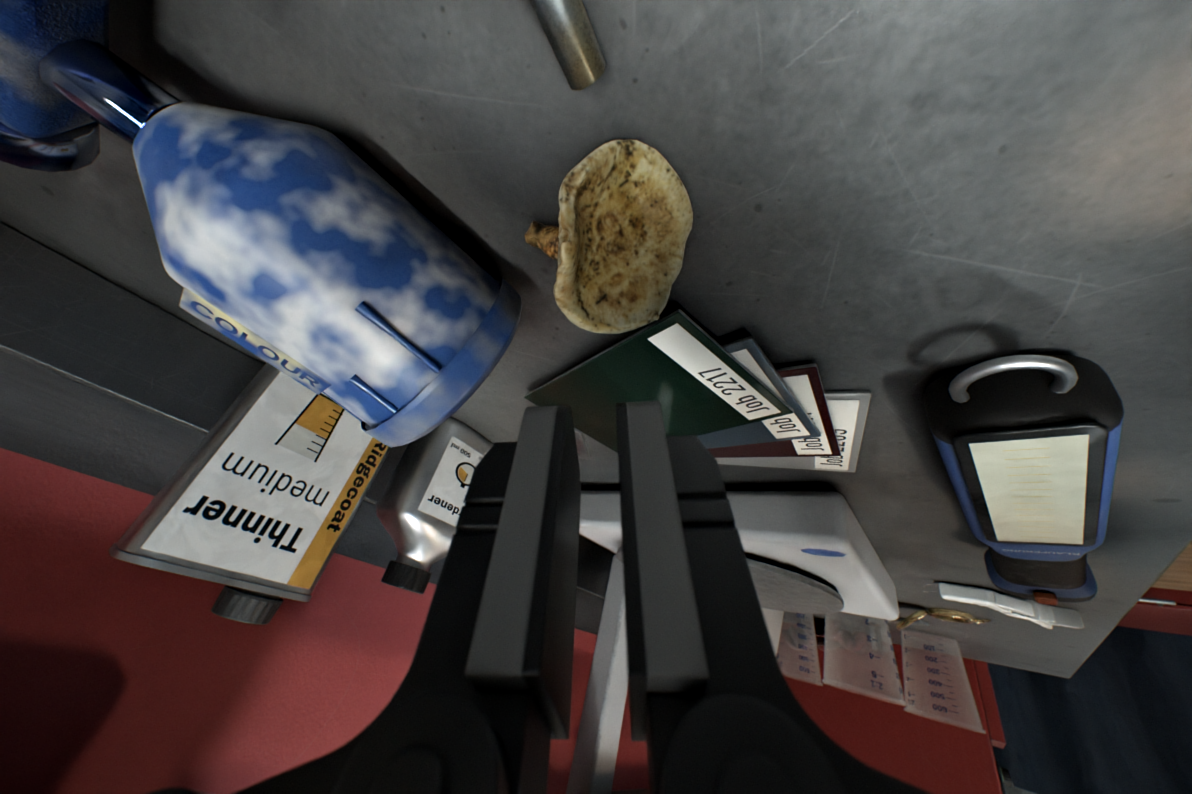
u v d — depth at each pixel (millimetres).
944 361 181
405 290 145
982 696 738
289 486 288
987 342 167
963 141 114
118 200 240
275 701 390
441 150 158
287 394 296
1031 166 114
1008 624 495
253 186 122
